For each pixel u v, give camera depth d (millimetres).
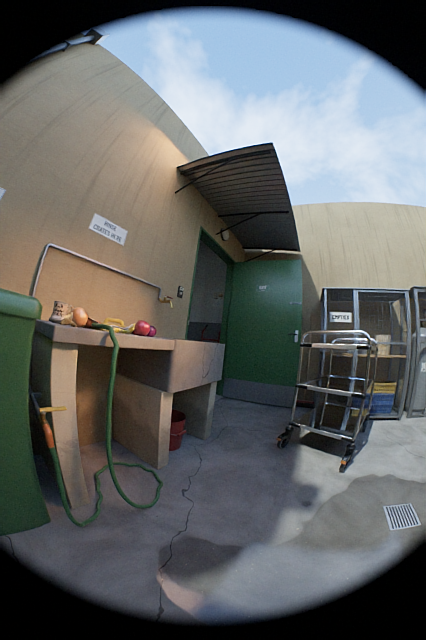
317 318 2573
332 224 2599
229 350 2730
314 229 2765
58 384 473
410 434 879
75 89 431
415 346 1470
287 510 534
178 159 1608
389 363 1859
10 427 261
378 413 1425
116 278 1177
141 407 982
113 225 1104
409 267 1815
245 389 2518
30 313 344
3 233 499
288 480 784
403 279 1874
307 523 416
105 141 865
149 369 1019
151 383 995
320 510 479
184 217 1791
